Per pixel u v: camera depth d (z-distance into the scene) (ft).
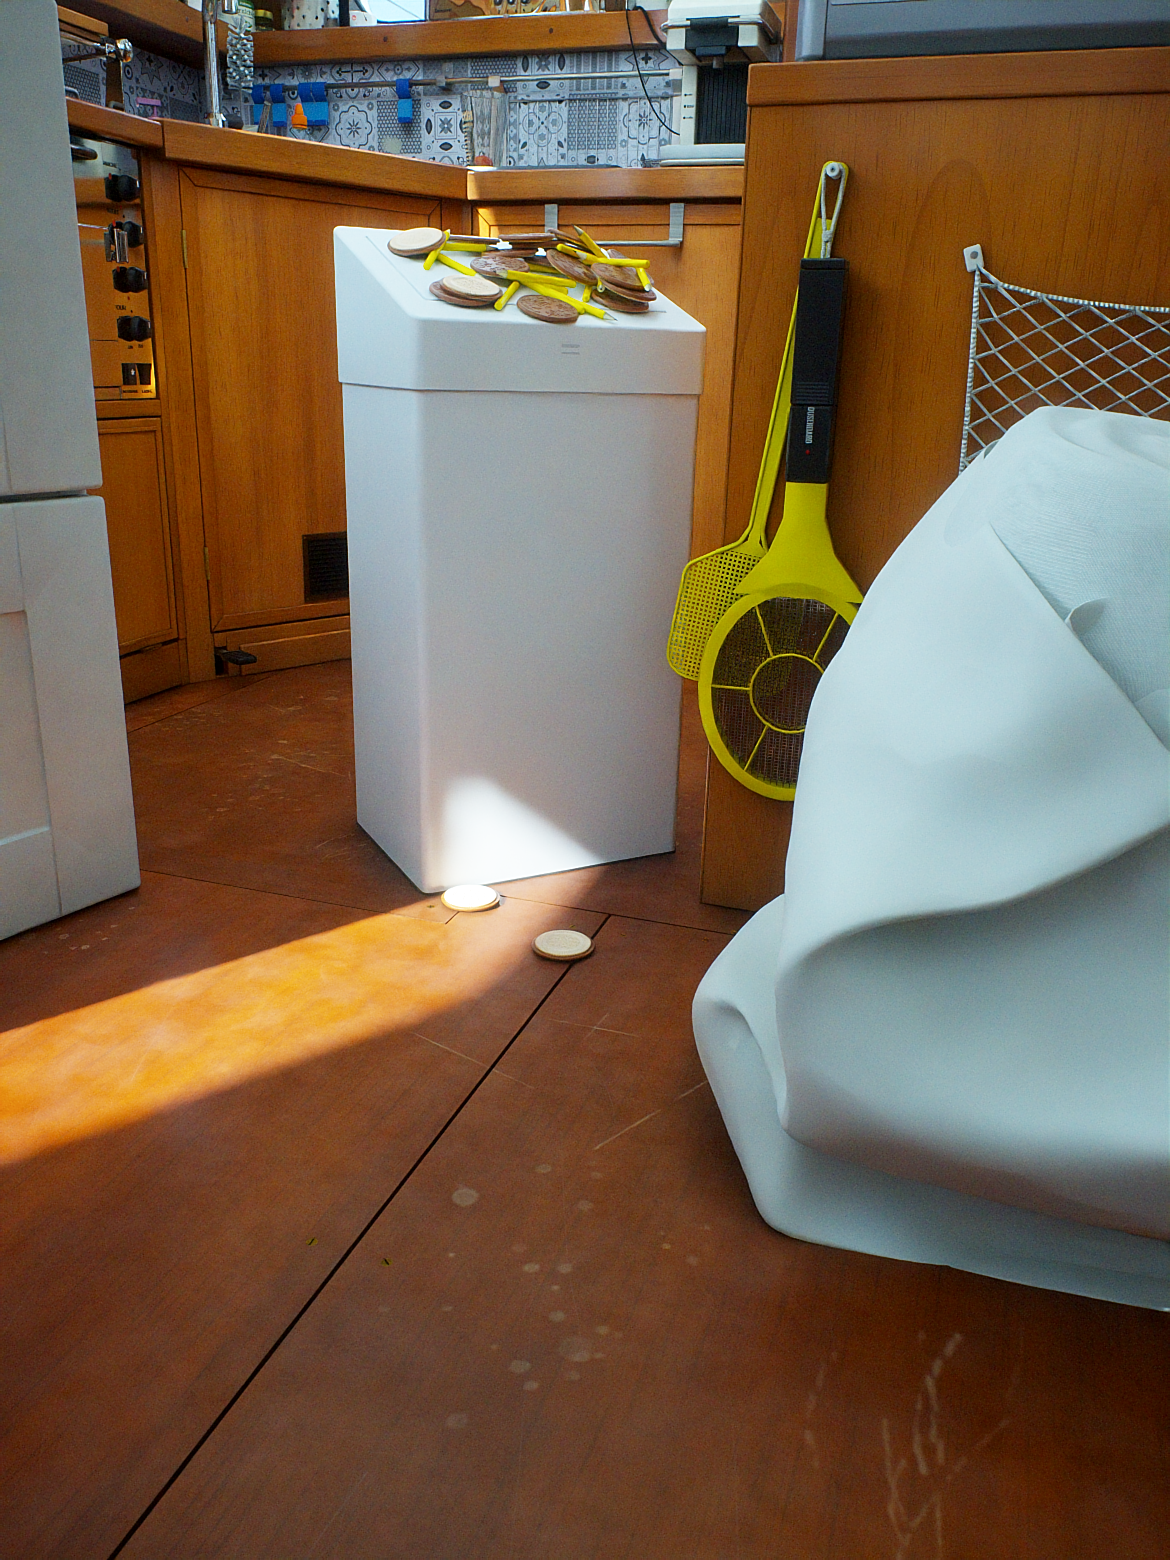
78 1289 2.296
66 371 3.411
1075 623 2.150
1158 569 2.105
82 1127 2.771
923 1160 2.160
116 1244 2.414
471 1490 1.913
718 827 3.917
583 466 3.817
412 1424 2.028
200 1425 2.014
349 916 3.849
